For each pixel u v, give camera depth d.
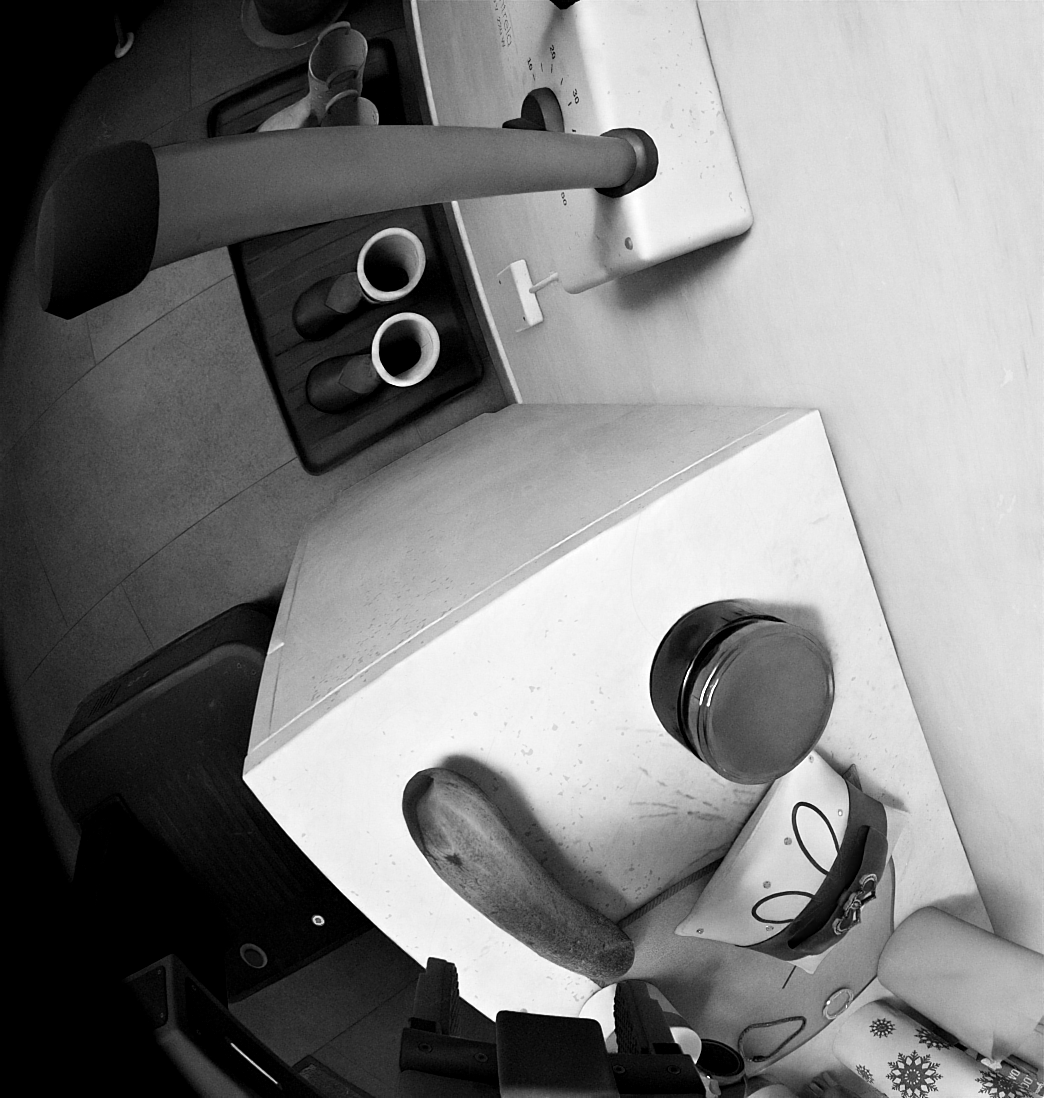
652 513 0.319
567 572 0.286
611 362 0.617
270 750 0.176
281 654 0.269
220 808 0.429
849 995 0.461
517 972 0.259
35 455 0.278
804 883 0.345
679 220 0.338
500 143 0.186
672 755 0.337
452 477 0.535
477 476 0.501
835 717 0.429
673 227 0.336
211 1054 0.090
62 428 0.330
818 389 0.422
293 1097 0.138
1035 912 0.603
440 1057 0.105
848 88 0.294
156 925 0.237
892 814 0.435
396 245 0.667
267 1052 0.151
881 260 0.337
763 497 0.370
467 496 0.448
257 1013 0.485
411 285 0.657
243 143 0.079
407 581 0.313
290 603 0.350
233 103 0.477
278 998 0.540
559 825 0.285
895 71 0.274
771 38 0.306
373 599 0.302
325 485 0.731
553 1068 0.108
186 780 0.394
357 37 0.505
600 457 0.429
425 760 0.232
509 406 0.864
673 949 0.337
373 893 0.204
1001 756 0.490
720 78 0.344
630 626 0.314
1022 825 0.525
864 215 0.329
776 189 0.360
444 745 0.240
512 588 0.267
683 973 0.343
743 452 0.357
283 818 0.173
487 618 0.257
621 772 0.313
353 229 0.702
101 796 0.263
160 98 0.358
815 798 0.364
